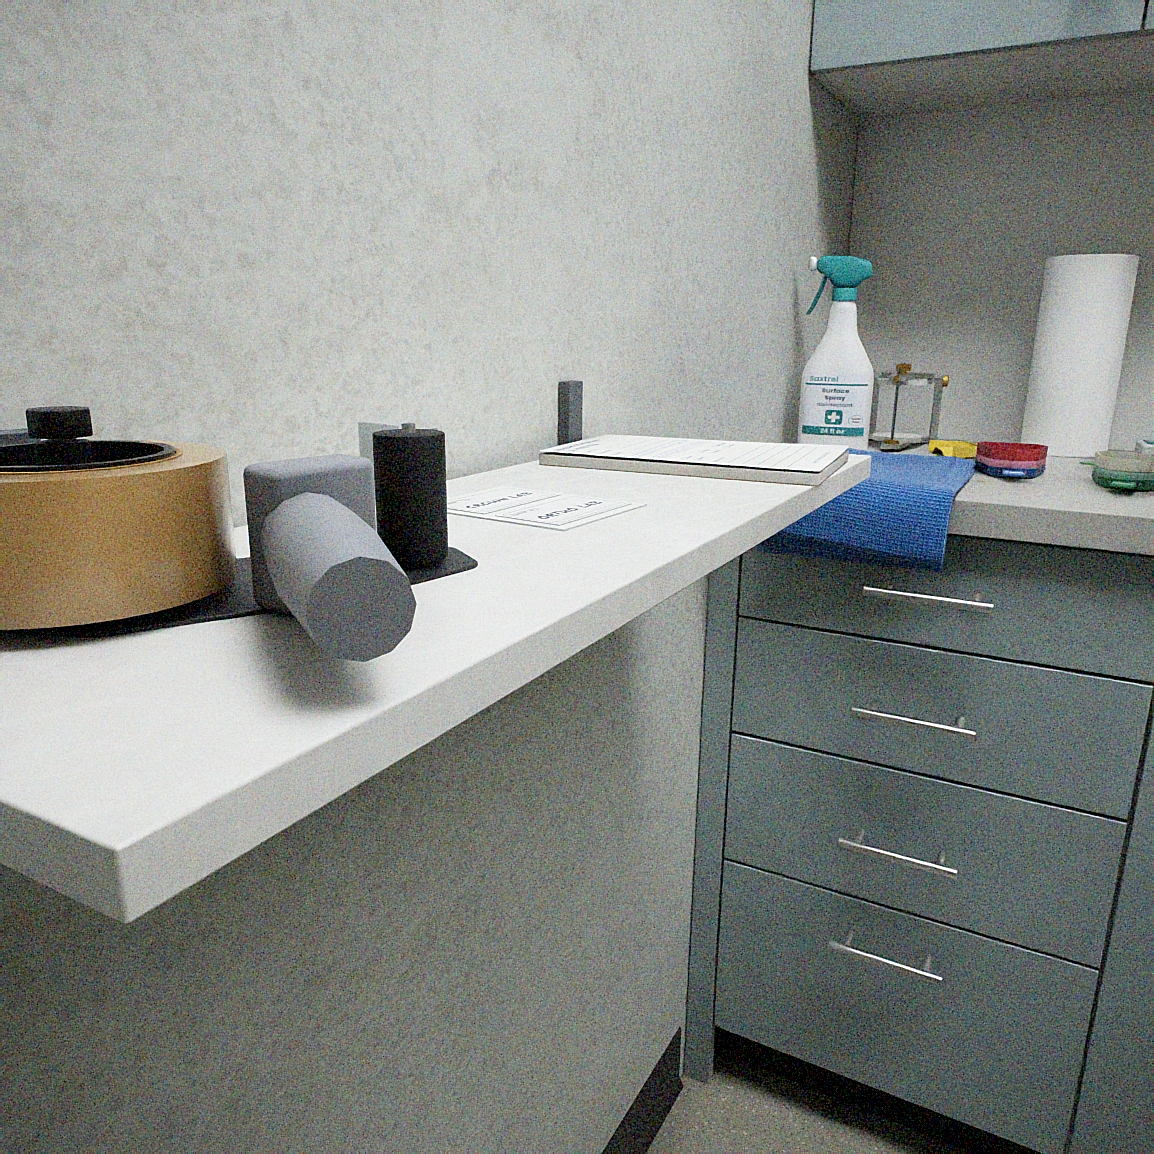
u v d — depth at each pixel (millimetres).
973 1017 1133
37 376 397
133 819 199
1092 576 957
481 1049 826
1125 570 941
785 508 583
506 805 804
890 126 1476
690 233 977
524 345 728
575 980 987
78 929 452
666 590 428
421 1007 731
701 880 1284
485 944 806
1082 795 1011
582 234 782
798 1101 1333
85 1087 469
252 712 254
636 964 1143
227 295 477
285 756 229
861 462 762
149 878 196
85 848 194
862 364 1277
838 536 1032
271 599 332
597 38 759
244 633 319
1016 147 1399
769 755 1187
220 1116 554
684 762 1194
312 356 534
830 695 1128
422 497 388
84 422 331
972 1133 1245
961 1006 1137
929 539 989
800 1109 1320
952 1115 1177
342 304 549
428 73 587
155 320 443
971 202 1445
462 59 614
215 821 210
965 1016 1138
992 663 1026
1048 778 1025
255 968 563
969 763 1064
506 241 687
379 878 659
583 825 950
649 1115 1261
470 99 627
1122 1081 1062
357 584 245
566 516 514
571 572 404
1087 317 1280
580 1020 1014
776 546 1078
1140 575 935
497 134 659
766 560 1128
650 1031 1225
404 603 252
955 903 1111
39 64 380
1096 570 954
